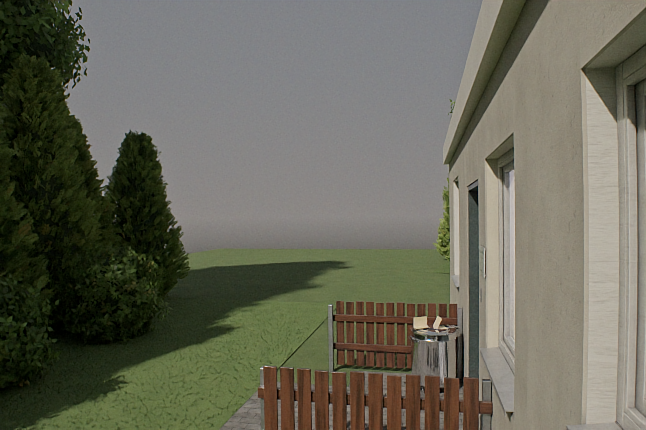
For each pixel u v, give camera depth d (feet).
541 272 5.034
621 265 3.528
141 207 30.042
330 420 12.685
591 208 3.636
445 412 8.775
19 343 13.849
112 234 28.586
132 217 29.858
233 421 12.648
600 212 3.621
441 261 56.442
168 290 31.595
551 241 4.623
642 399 3.279
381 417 9.048
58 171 21.390
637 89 3.345
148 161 30.677
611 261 3.605
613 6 2.937
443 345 14.185
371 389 9.088
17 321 14.648
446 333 14.307
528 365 5.653
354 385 9.162
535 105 5.195
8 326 14.067
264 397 9.582
